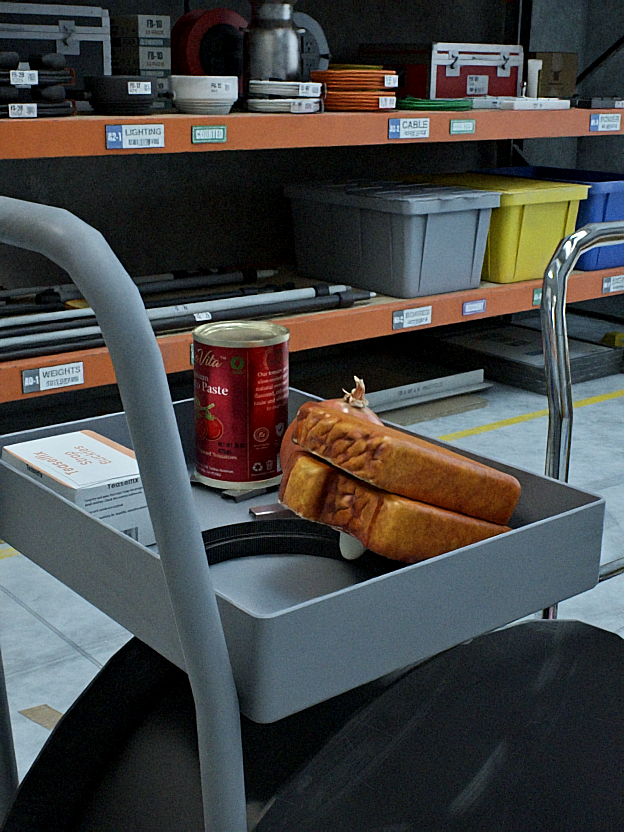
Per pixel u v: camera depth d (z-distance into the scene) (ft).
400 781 2.468
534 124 11.441
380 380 13.187
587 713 2.878
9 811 2.647
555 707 2.781
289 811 2.269
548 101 11.653
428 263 11.183
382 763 2.416
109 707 2.757
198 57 10.679
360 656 1.960
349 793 2.371
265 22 10.393
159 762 2.686
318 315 10.385
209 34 10.660
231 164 12.897
